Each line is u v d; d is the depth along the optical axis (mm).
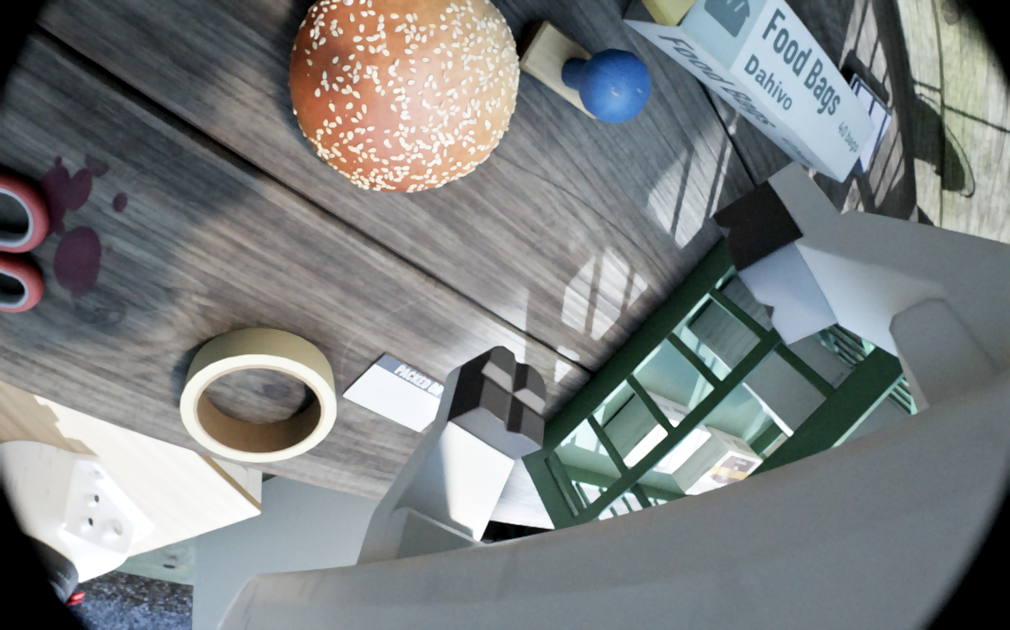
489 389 86
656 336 359
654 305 366
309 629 57
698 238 343
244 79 181
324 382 255
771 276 54
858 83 303
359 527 1270
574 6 216
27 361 199
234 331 241
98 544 384
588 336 356
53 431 372
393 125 173
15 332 188
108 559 398
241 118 189
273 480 1482
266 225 220
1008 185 344
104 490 423
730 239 59
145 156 179
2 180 147
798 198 54
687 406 470
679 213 321
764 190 60
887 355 232
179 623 1876
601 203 291
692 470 504
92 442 397
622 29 231
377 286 263
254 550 1283
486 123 190
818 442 241
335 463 331
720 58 205
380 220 242
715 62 211
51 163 161
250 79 182
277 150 203
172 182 190
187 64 168
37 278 175
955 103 335
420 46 160
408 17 155
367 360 289
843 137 272
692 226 333
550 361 355
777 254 52
